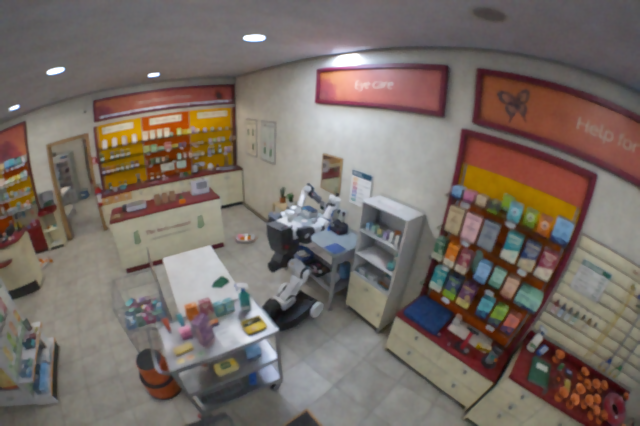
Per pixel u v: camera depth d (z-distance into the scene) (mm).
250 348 1754
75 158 5699
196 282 2268
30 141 2650
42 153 2945
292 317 2727
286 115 3748
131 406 1535
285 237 2347
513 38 946
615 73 503
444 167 1999
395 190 2502
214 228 4035
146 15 968
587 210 1009
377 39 1818
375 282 2664
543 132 1205
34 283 2362
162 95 4232
